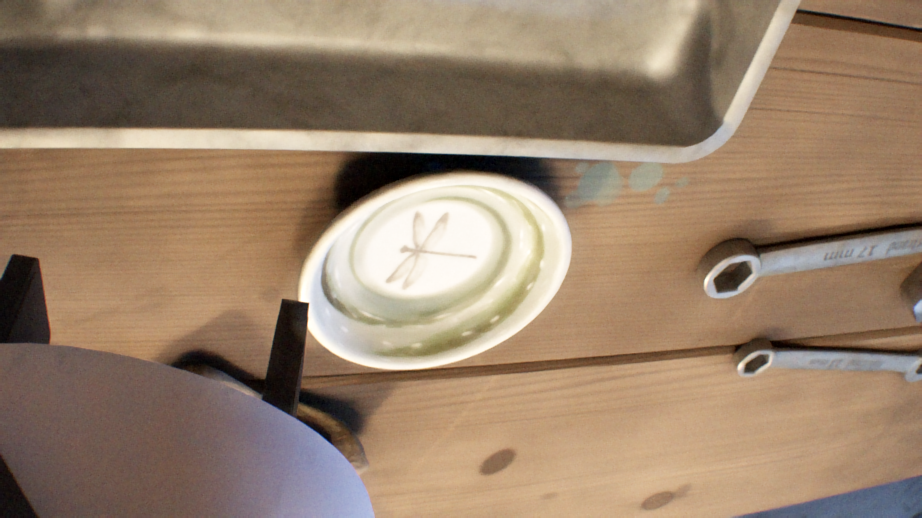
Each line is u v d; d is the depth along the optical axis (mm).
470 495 511
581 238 388
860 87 368
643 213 387
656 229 397
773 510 2888
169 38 271
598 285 412
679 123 321
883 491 3093
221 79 273
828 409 560
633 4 307
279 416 121
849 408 568
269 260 351
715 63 311
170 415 110
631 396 483
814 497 655
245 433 114
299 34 283
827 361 506
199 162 311
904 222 444
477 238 357
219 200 325
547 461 507
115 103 256
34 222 308
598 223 385
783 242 427
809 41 344
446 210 343
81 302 340
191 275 346
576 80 318
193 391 115
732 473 583
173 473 105
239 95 271
